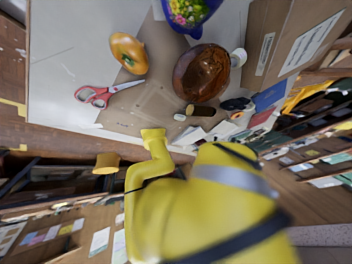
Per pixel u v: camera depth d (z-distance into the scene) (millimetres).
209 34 211
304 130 1985
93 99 251
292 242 1582
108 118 320
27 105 227
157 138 402
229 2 180
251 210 55
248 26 214
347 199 1434
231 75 314
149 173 273
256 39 220
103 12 152
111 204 1610
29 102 223
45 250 1014
